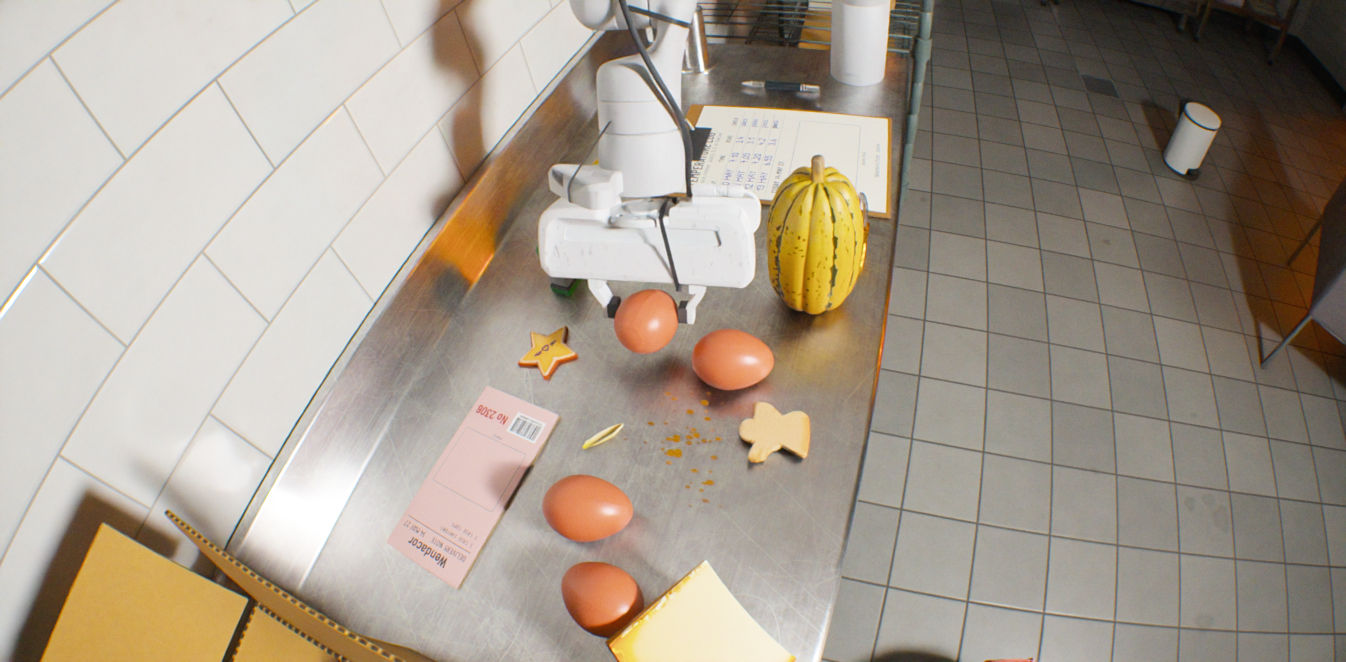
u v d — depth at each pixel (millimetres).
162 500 361
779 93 889
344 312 547
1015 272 1702
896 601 1183
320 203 493
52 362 267
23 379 246
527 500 527
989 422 1413
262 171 424
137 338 334
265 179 429
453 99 641
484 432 574
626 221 490
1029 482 1290
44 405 262
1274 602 902
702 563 425
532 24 752
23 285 241
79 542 284
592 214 495
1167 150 1894
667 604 403
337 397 525
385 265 593
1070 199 1864
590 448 553
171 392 368
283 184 448
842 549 458
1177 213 1744
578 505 458
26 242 240
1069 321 1555
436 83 608
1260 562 978
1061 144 2060
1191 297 1515
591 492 466
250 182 415
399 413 609
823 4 1398
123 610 217
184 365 378
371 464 572
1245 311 1434
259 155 417
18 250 235
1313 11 2178
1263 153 1881
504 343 650
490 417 584
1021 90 2325
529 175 789
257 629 285
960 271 1739
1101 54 2487
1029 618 1087
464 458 557
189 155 354
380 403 586
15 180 225
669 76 436
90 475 297
